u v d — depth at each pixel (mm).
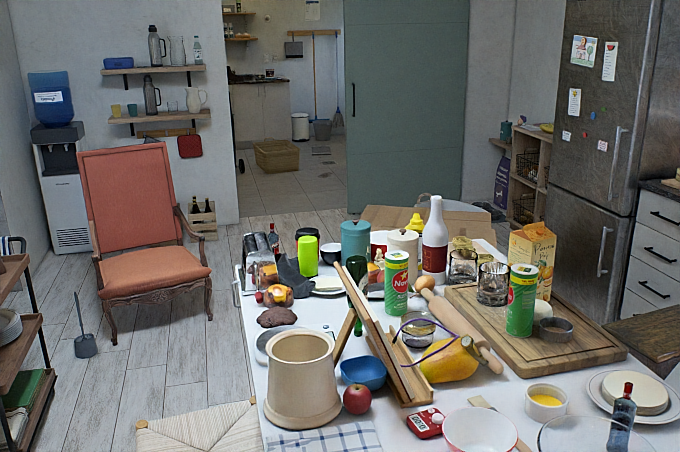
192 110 4547
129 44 4439
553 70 4593
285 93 7746
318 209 5436
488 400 1299
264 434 1208
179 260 3420
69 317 3566
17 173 4046
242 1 7801
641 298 3009
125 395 2819
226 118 4790
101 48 4403
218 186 4962
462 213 3750
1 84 3887
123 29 4395
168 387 2876
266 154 6573
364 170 5159
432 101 5091
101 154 3455
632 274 3059
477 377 1381
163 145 3619
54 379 2794
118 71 4264
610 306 3176
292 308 1723
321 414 1225
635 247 3017
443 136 5224
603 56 3005
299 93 8382
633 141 2862
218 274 4120
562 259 3553
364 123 5016
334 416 1245
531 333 1499
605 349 1427
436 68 5001
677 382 1529
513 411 1261
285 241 4691
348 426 1201
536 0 4722
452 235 3367
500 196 5365
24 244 2609
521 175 4631
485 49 5102
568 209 3442
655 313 2389
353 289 1305
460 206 4607
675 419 1192
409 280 1850
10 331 2452
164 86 4598
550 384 1274
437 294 1790
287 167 6722
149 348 3217
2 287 2322
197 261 3475
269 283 1807
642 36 2723
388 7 4739
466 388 1342
